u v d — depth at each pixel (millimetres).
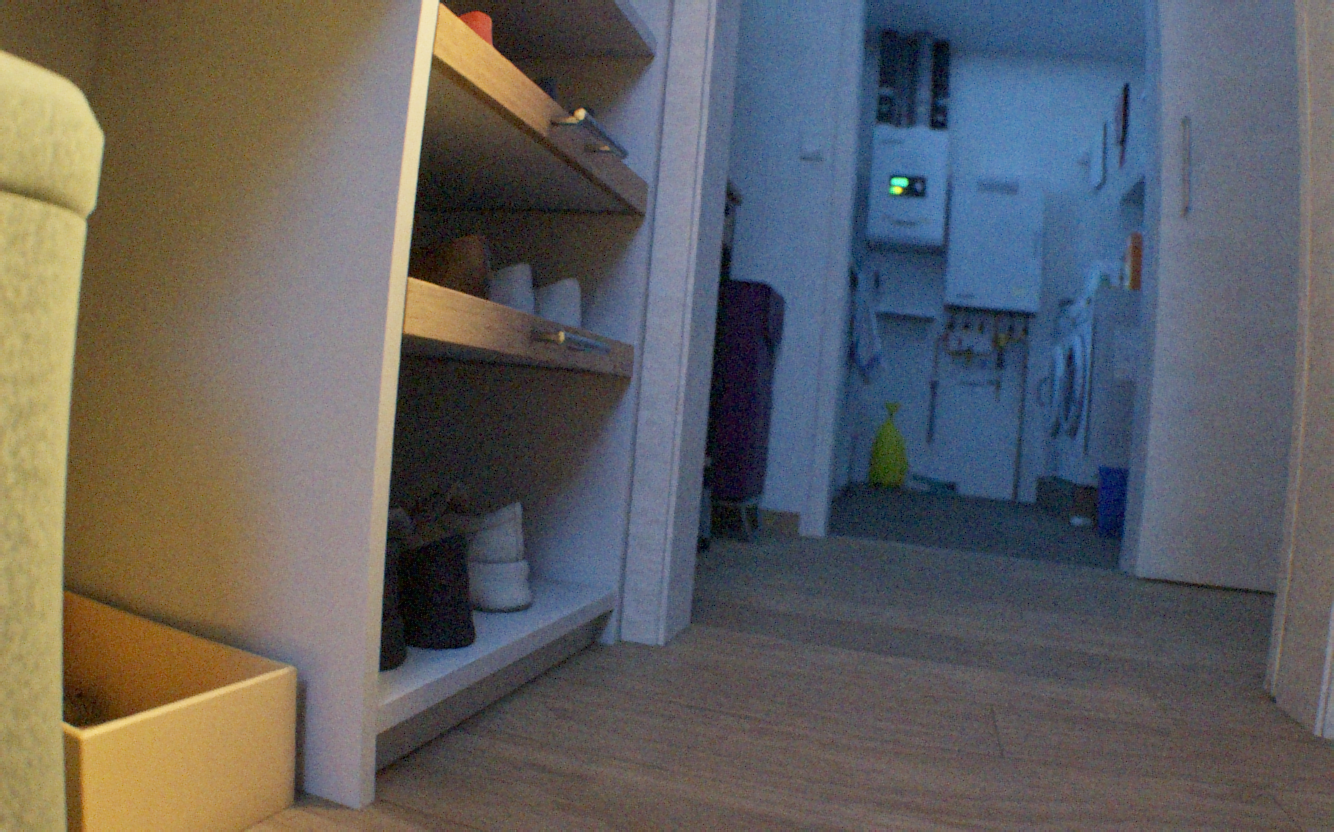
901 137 5137
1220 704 1139
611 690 1030
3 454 356
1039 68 5173
